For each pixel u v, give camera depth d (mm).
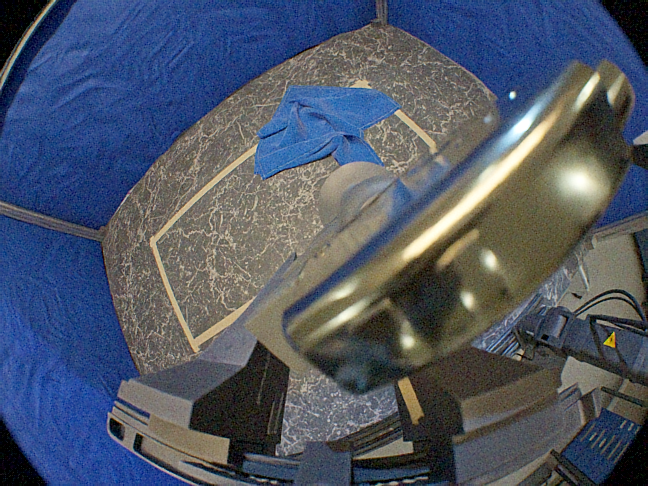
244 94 562
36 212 285
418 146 444
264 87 552
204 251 492
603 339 110
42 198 292
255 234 474
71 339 306
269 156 482
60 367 225
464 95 445
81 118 275
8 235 164
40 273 276
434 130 444
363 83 496
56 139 240
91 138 343
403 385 60
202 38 355
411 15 431
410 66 486
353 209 59
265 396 62
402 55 498
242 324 66
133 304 518
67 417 152
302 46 548
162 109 466
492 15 228
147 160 565
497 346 331
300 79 534
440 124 444
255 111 538
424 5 358
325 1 408
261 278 456
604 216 255
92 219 533
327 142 450
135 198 583
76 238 482
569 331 179
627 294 102
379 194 50
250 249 471
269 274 455
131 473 195
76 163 351
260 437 53
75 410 190
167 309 489
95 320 434
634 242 658
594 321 149
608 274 766
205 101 534
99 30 137
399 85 479
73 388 228
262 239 469
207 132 559
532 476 531
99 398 287
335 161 470
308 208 463
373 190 57
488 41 309
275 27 434
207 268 483
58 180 321
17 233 205
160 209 545
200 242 498
